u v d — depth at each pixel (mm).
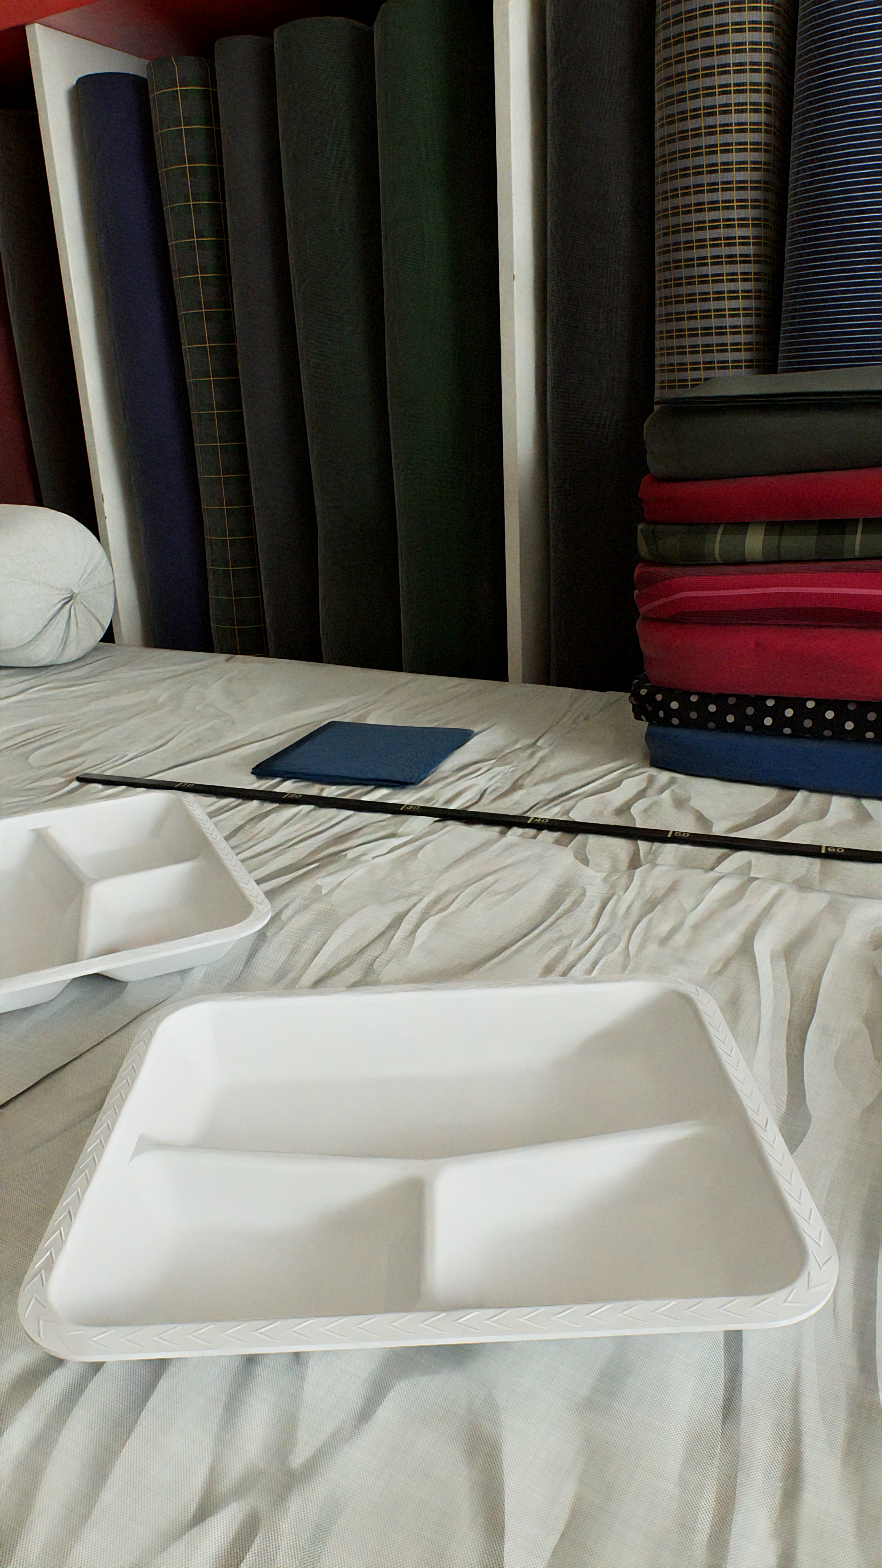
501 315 1095
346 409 1240
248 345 1280
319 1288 371
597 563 1152
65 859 691
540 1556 285
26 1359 352
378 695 1152
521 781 871
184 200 1272
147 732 1046
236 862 655
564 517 1155
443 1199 386
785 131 1010
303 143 1164
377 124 1135
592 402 1103
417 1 1059
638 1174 406
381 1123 455
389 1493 304
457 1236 377
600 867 709
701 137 969
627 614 1178
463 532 1235
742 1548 285
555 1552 286
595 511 1136
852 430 741
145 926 640
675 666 853
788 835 743
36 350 1468
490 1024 496
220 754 971
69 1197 378
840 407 752
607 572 1155
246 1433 323
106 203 1314
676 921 627
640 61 1003
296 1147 442
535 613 1222
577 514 1144
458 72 1088
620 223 1041
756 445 775
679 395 812
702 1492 300
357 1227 394
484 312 1197
